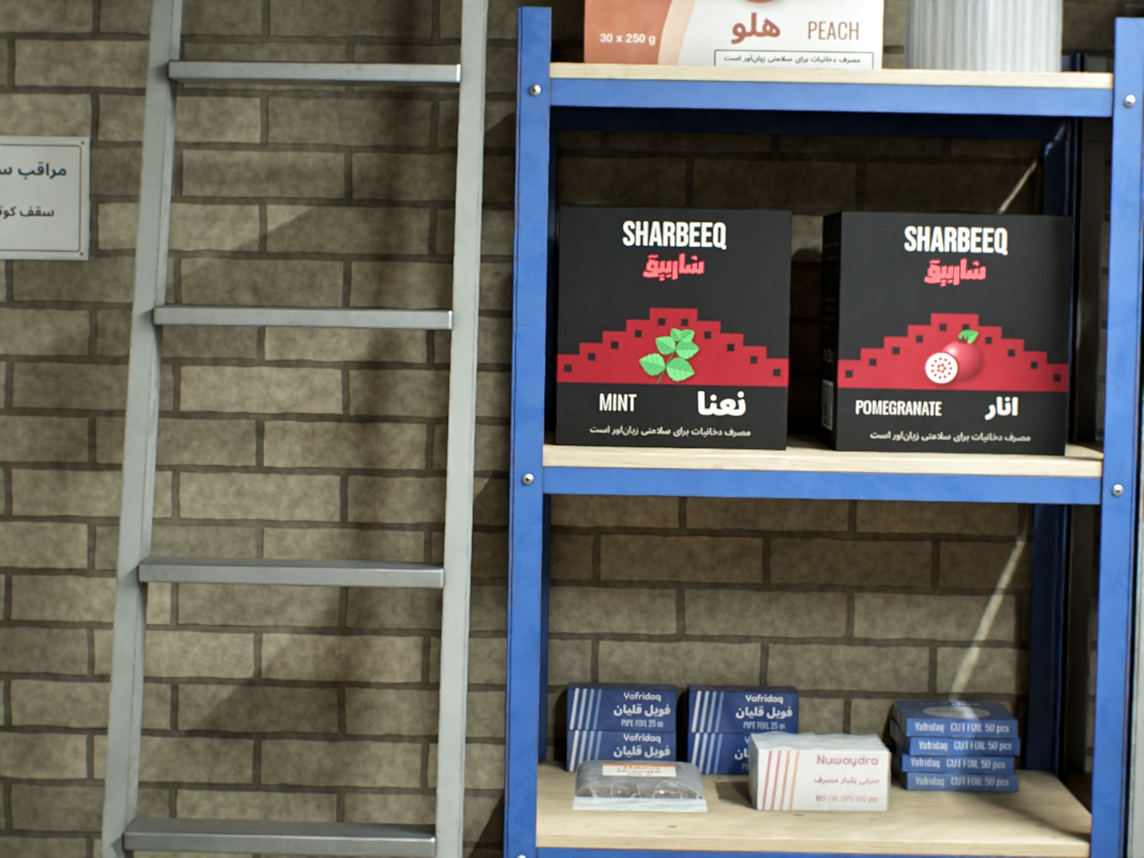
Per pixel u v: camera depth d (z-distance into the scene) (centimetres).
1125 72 263.8
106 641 313.8
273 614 313.3
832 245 283.3
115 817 246.9
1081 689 310.3
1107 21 307.5
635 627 312.7
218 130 309.8
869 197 309.2
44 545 313.2
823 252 293.1
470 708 313.6
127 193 310.5
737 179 309.3
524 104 265.0
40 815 315.2
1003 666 312.3
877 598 312.1
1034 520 309.2
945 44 277.0
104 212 310.6
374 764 314.2
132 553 252.3
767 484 267.3
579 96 265.2
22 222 310.6
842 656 312.5
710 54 275.1
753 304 275.5
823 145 308.9
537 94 264.7
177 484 312.5
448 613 250.7
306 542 312.7
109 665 314.0
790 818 279.8
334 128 309.6
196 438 312.1
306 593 313.1
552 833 270.1
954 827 276.4
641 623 312.7
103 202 310.6
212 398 311.8
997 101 264.6
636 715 304.3
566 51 308.7
